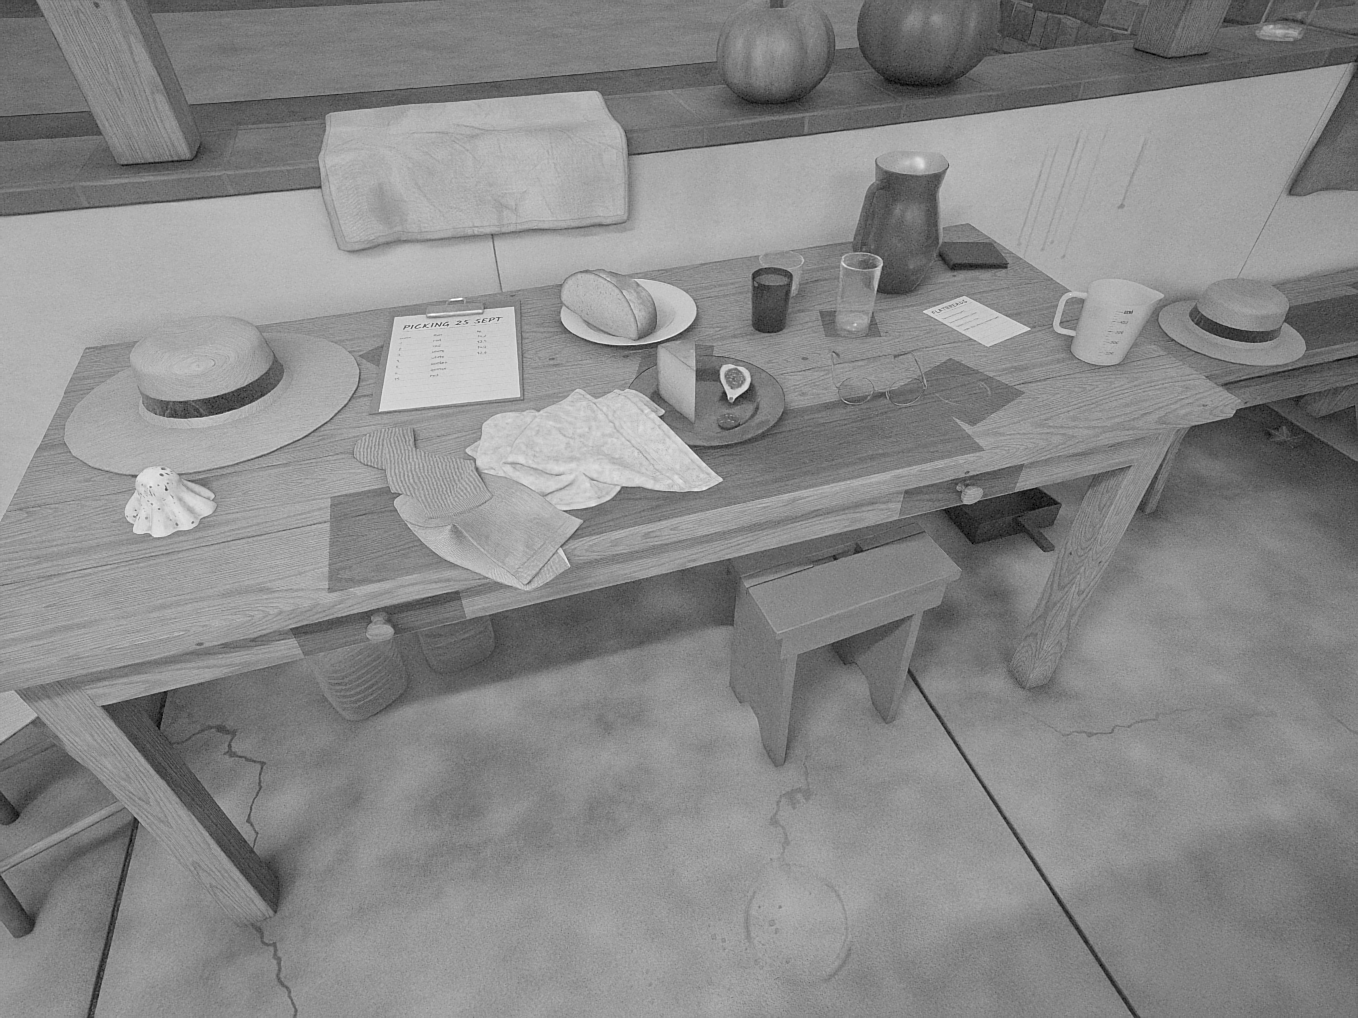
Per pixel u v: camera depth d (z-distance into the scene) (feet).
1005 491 3.990
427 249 4.702
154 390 3.693
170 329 3.819
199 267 4.407
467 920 4.468
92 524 3.323
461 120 4.728
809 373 4.158
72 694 3.080
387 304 4.839
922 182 4.338
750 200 5.117
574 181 4.569
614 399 3.780
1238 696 5.542
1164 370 4.138
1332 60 5.765
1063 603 4.984
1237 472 7.355
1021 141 5.450
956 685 5.612
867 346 4.360
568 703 5.523
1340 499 7.064
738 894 4.554
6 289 4.217
